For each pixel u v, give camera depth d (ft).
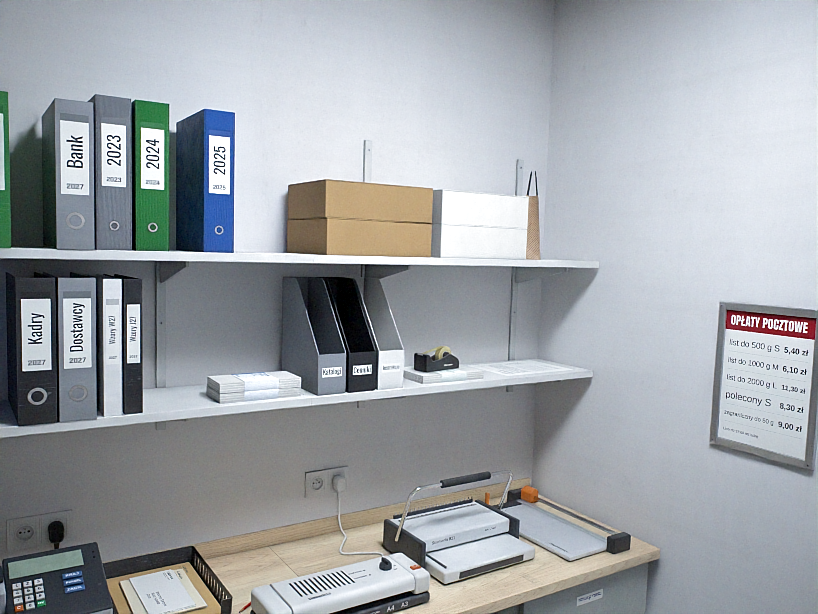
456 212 6.852
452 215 6.829
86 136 5.008
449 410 8.253
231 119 5.604
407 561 6.233
